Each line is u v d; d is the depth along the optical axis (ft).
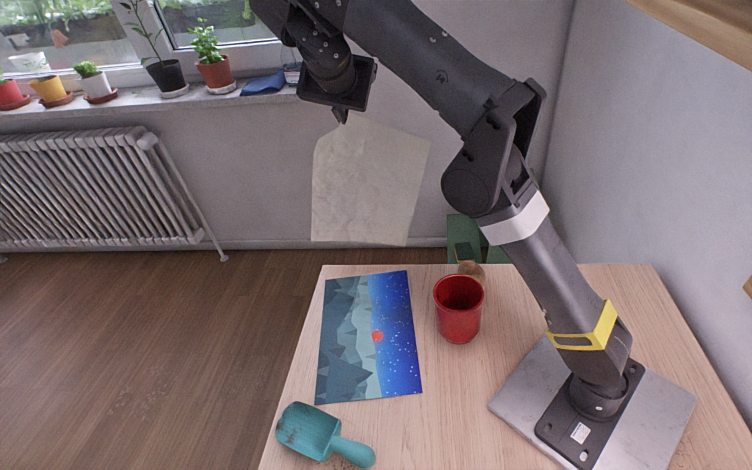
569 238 4.118
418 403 1.853
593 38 3.376
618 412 1.642
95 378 5.040
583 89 3.636
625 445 1.591
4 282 6.748
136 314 5.828
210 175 5.755
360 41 1.259
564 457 1.574
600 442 1.580
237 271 6.316
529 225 1.292
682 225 2.158
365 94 1.745
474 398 1.843
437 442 1.711
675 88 2.201
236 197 5.993
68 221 6.168
